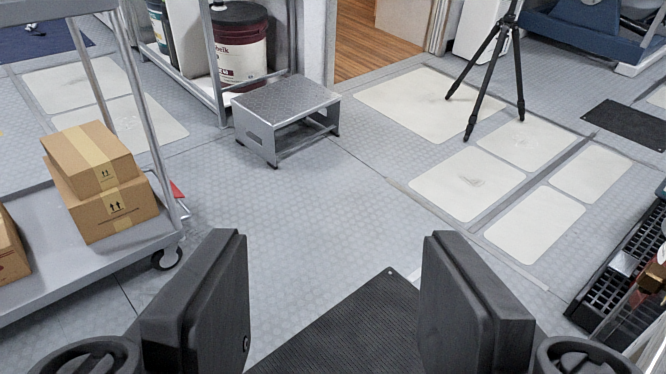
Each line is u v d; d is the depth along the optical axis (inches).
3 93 84.65
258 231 59.62
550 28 116.93
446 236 3.50
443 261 3.12
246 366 44.66
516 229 62.64
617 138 84.14
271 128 65.21
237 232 3.67
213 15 74.77
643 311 34.77
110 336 2.21
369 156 74.95
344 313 50.08
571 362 2.10
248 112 68.09
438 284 3.24
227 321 3.02
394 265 56.22
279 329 48.15
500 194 68.68
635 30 106.75
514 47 76.45
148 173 68.07
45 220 51.11
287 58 84.95
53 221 51.05
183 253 55.86
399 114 86.70
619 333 39.16
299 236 59.30
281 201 64.67
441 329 3.14
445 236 3.50
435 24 107.15
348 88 94.46
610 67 111.41
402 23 117.06
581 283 55.62
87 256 47.29
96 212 46.95
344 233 60.22
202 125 79.71
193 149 73.71
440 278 3.18
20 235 49.11
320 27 79.13
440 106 90.22
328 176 69.98
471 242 60.21
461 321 2.68
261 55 79.58
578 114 90.87
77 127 50.07
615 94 99.25
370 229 61.10
